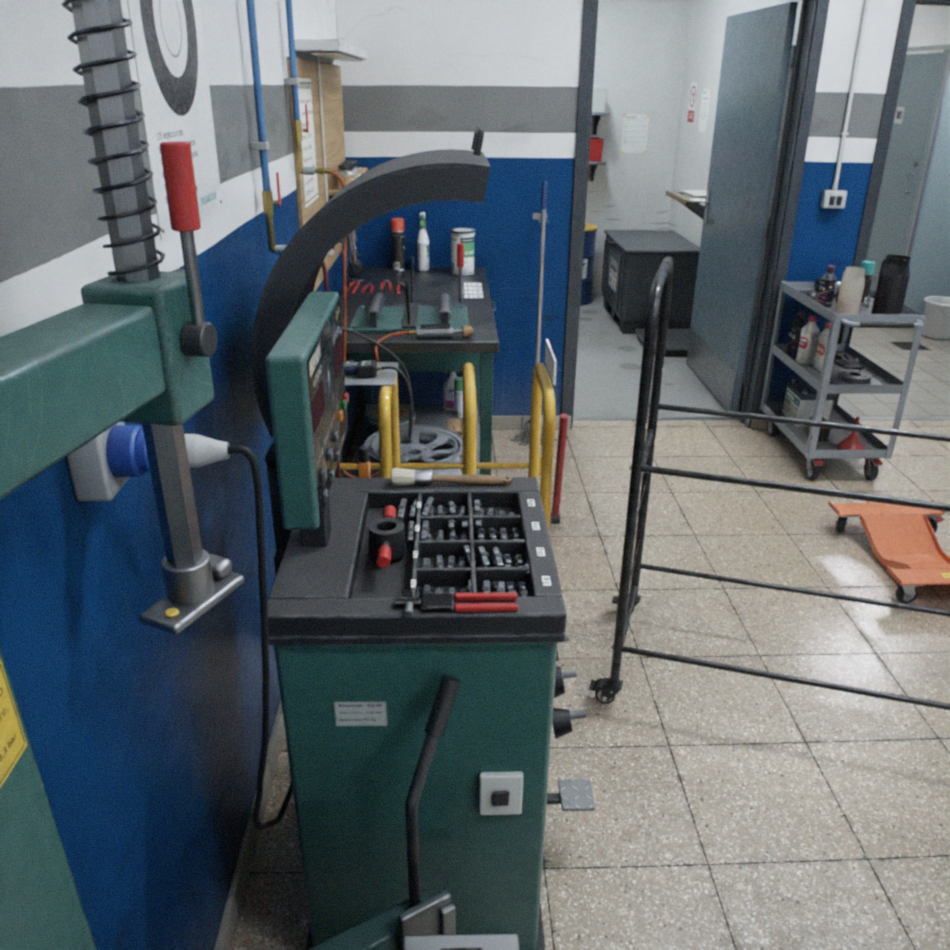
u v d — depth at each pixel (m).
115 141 0.747
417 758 1.480
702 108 6.070
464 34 3.615
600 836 2.038
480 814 1.526
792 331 4.122
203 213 1.640
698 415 4.658
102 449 1.049
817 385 3.704
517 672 1.400
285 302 1.684
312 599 1.370
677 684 2.563
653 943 1.778
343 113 3.743
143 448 1.067
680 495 3.748
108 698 1.177
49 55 1.000
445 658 1.383
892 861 1.967
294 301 1.684
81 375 0.682
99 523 1.153
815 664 2.654
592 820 2.084
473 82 3.702
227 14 1.815
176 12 1.466
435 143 3.811
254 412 2.080
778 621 2.868
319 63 2.950
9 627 0.911
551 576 1.441
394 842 1.573
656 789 2.177
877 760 2.270
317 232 1.625
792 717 2.429
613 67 6.515
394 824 1.552
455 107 3.745
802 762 2.265
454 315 3.140
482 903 1.658
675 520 3.532
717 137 4.791
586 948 1.767
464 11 3.575
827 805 2.127
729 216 4.603
